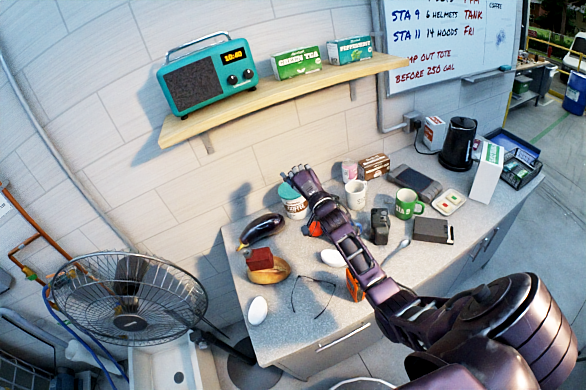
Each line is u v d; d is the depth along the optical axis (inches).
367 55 27.16
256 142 34.96
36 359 43.14
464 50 37.20
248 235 35.49
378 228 30.49
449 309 8.42
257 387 48.47
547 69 99.14
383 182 40.79
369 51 26.93
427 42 33.76
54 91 19.44
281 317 27.47
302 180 24.86
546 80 104.98
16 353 38.38
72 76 19.71
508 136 57.19
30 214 25.24
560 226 55.03
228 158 34.75
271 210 41.74
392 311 15.64
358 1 26.99
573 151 76.25
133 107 25.34
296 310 27.77
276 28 26.32
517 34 39.73
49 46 16.32
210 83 22.49
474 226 29.72
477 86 45.15
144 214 34.31
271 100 23.07
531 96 106.37
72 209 28.45
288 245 35.45
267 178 39.41
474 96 46.70
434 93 41.72
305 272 31.50
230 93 24.19
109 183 29.22
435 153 43.13
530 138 91.42
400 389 3.73
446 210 32.52
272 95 22.81
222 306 56.16
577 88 87.44
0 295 28.15
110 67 21.42
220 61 21.71
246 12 23.91
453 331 5.75
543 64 88.99
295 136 36.78
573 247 48.06
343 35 29.60
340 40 25.06
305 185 24.69
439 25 32.30
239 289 31.53
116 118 25.09
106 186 29.24
